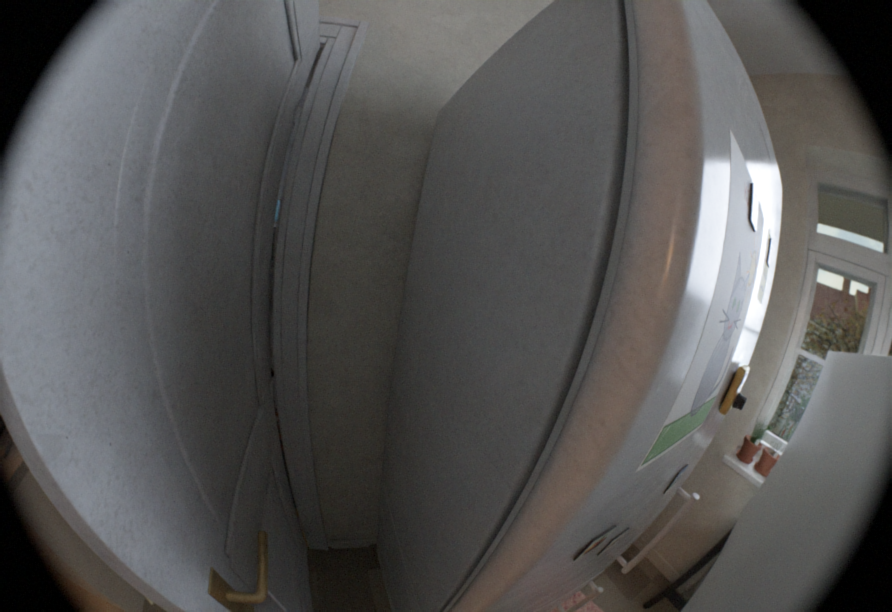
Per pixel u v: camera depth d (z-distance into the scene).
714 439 0.907
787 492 0.218
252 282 0.492
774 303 0.687
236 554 0.242
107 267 0.089
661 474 0.239
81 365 0.066
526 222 0.243
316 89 0.492
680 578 0.600
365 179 0.631
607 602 0.774
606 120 0.147
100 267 0.082
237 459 0.378
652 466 0.200
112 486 0.070
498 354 0.273
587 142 0.168
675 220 0.111
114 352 0.101
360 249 0.685
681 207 0.107
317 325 0.706
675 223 0.111
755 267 0.190
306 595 0.626
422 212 0.600
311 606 0.640
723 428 0.874
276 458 0.674
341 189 0.619
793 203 0.524
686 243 0.109
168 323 0.188
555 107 0.197
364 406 0.832
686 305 0.120
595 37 0.135
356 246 0.679
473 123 0.370
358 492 0.944
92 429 0.067
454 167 0.433
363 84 0.536
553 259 0.207
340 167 0.599
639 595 0.762
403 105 0.592
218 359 0.326
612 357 0.150
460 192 0.399
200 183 0.208
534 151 0.230
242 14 0.122
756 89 0.494
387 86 0.558
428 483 0.427
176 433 0.190
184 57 0.091
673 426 0.181
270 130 0.397
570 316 0.187
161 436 0.162
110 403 0.091
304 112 0.505
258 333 0.545
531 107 0.232
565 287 0.193
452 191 0.432
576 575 0.330
